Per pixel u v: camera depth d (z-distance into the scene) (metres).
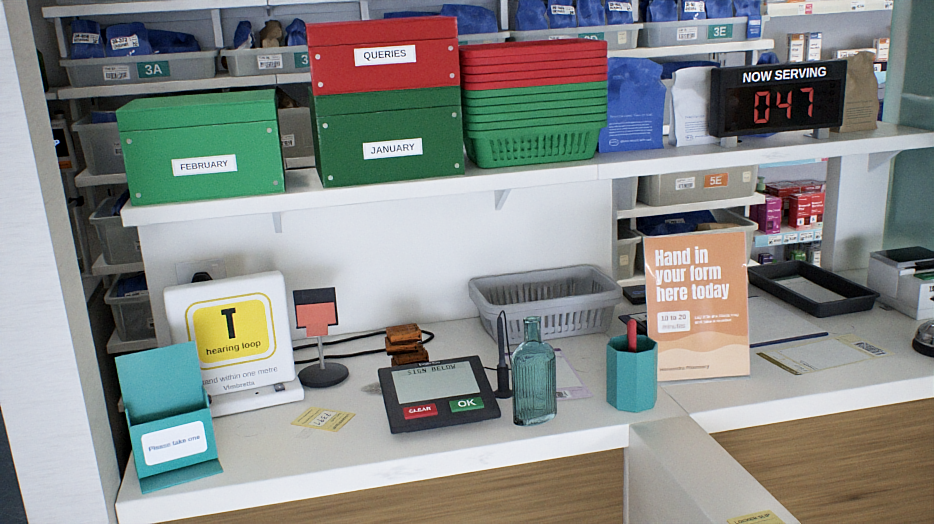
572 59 1.537
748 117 1.642
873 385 1.370
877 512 1.467
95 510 1.114
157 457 1.206
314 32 1.426
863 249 1.903
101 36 2.556
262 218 1.601
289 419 1.363
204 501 1.181
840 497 1.440
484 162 1.582
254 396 1.395
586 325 1.623
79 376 1.061
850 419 1.398
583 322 1.615
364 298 1.689
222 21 2.769
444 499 1.278
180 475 1.208
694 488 1.116
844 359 1.466
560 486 1.315
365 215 1.642
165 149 1.426
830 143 1.663
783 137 1.740
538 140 1.581
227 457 1.258
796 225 3.126
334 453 1.252
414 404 1.311
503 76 1.520
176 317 1.344
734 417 1.329
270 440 1.300
